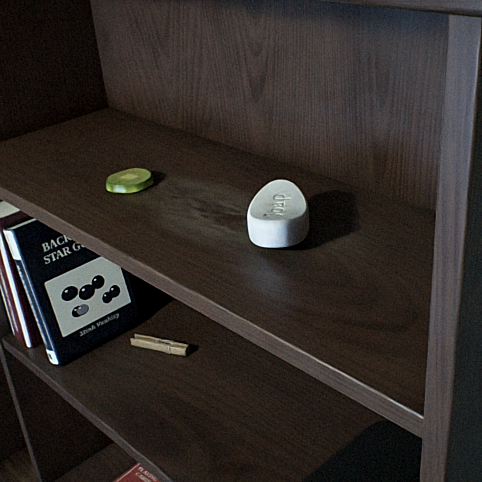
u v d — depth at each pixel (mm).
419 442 710
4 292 956
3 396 2520
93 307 949
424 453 428
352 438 741
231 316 535
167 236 649
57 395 1104
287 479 738
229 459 768
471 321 380
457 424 410
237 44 763
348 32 649
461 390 399
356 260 587
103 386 891
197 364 916
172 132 894
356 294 543
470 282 364
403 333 496
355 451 706
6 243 894
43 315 904
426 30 590
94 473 1160
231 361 916
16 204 765
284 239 590
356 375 460
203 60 814
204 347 946
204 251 619
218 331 976
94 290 947
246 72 769
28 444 1103
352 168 710
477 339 393
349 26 645
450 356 382
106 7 915
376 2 318
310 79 705
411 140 644
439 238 356
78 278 929
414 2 304
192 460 771
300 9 680
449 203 344
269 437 792
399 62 621
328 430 795
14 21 875
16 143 901
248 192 720
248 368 901
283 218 593
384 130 662
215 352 935
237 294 555
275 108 758
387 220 645
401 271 567
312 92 710
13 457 2626
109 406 857
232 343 949
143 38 882
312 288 555
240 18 744
